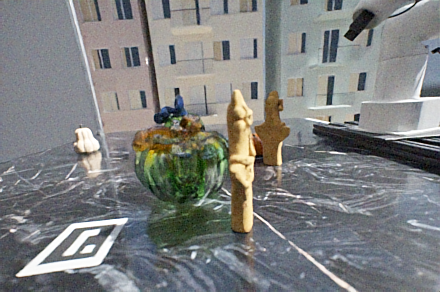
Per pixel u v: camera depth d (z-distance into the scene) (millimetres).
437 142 399
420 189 285
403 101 449
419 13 415
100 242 222
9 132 655
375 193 281
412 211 237
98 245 217
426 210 238
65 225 261
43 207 315
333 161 416
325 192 292
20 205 329
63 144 874
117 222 257
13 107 675
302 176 354
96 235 234
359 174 345
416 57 433
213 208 273
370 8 299
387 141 436
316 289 152
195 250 199
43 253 214
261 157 479
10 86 673
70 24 997
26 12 764
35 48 782
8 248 228
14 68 693
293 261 178
